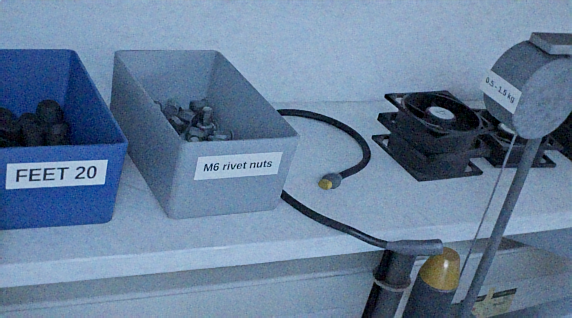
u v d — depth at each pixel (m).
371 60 0.919
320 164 0.796
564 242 0.896
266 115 0.719
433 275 0.709
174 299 0.920
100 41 0.773
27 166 0.584
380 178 0.798
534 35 0.637
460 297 1.213
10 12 0.721
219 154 0.649
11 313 0.836
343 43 0.892
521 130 0.646
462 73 0.986
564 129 0.934
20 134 0.658
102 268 0.613
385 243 0.702
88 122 0.687
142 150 0.702
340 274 1.015
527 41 0.647
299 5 0.844
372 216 0.737
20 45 0.741
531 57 0.630
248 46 0.844
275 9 0.835
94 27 0.763
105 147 0.603
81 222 0.631
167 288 0.914
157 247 0.633
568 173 0.899
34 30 0.739
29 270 0.586
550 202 0.832
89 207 0.627
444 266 0.705
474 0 0.937
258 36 0.843
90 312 0.879
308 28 0.863
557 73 0.632
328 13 0.864
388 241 0.705
